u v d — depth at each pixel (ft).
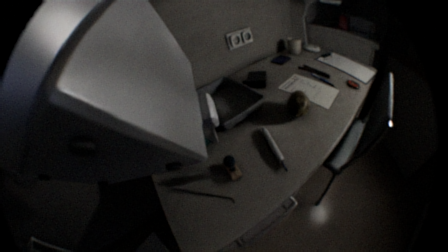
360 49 1.513
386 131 0.718
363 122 1.753
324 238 2.124
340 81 1.413
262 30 1.956
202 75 2.017
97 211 2.341
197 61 1.842
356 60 1.618
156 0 1.053
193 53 1.739
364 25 1.329
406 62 0.952
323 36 2.095
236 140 1.356
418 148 1.130
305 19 2.132
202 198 1.105
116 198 2.461
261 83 1.674
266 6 1.661
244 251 2.568
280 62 2.006
